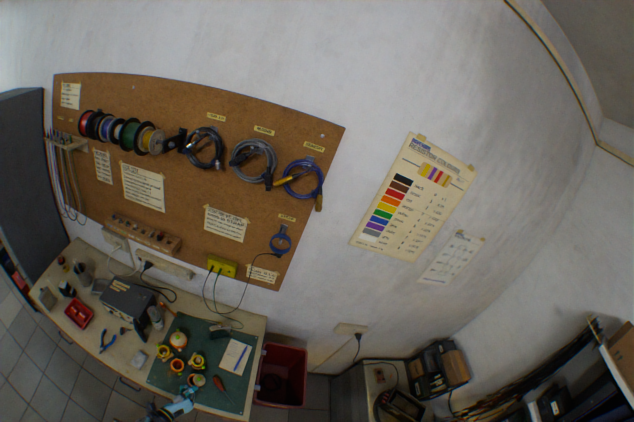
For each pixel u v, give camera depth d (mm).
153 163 568
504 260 775
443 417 778
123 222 653
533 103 417
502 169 552
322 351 1222
